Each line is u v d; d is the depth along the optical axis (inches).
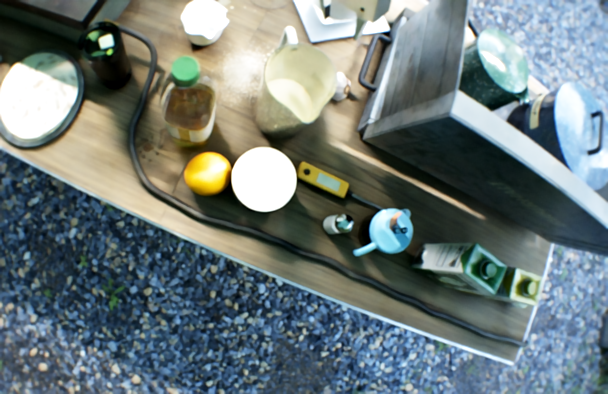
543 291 68.13
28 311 50.74
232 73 29.63
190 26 28.72
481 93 23.55
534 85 35.75
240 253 28.68
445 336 31.21
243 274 57.35
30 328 50.64
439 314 30.68
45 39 26.95
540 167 16.51
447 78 17.17
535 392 66.62
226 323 56.57
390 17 32.76
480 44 21.65
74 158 26.92
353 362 59.32
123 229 55.02
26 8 21.98
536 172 16.52
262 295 57.81
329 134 30.63
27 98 25.86
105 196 27.19
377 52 32.11
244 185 25.63
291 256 29.34
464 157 20.47
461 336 31.52
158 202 27.89
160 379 53.79
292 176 26.25
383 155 31.34
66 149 26.84
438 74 18.25
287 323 58.33
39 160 26.35
